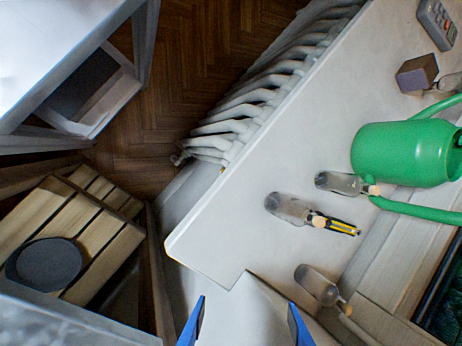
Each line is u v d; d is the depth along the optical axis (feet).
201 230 0.959
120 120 3.096
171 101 3.368
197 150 2.482
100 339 0.741
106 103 2.582
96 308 2.161
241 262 1.082
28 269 1.627
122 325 0.820
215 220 0.983
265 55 2.930
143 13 1.266
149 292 1.274
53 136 1.482
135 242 1.964
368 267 1.406
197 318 0.564
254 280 1.042
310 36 1.862
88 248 1.801
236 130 1.623
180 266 1.586
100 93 2.391
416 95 1.576
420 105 1.619
